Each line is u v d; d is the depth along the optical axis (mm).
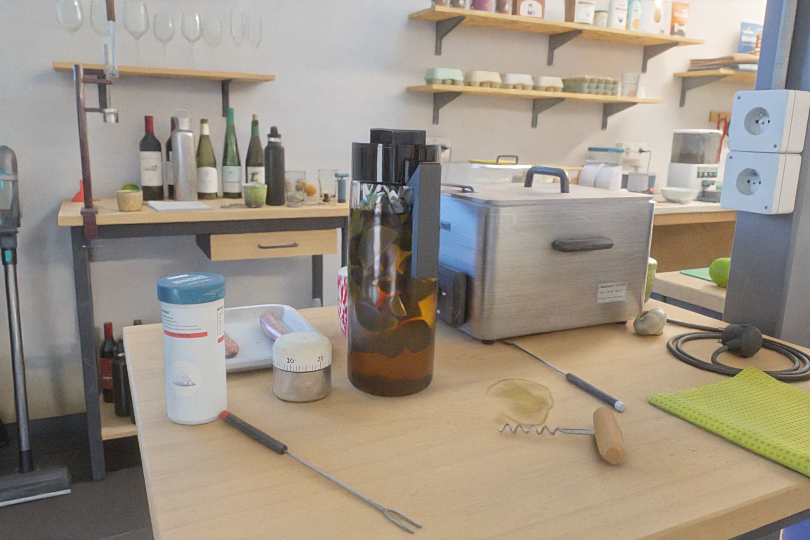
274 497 488
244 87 2476
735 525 497
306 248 2281
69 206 2084
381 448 567
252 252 2197
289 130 2588
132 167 2359
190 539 435
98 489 2070
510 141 3069
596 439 571
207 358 592
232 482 506
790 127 860
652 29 3160
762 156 886
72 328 2382
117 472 2174
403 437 589
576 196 875
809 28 862
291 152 2611
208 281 595
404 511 475
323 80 2607
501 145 3051
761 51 926
